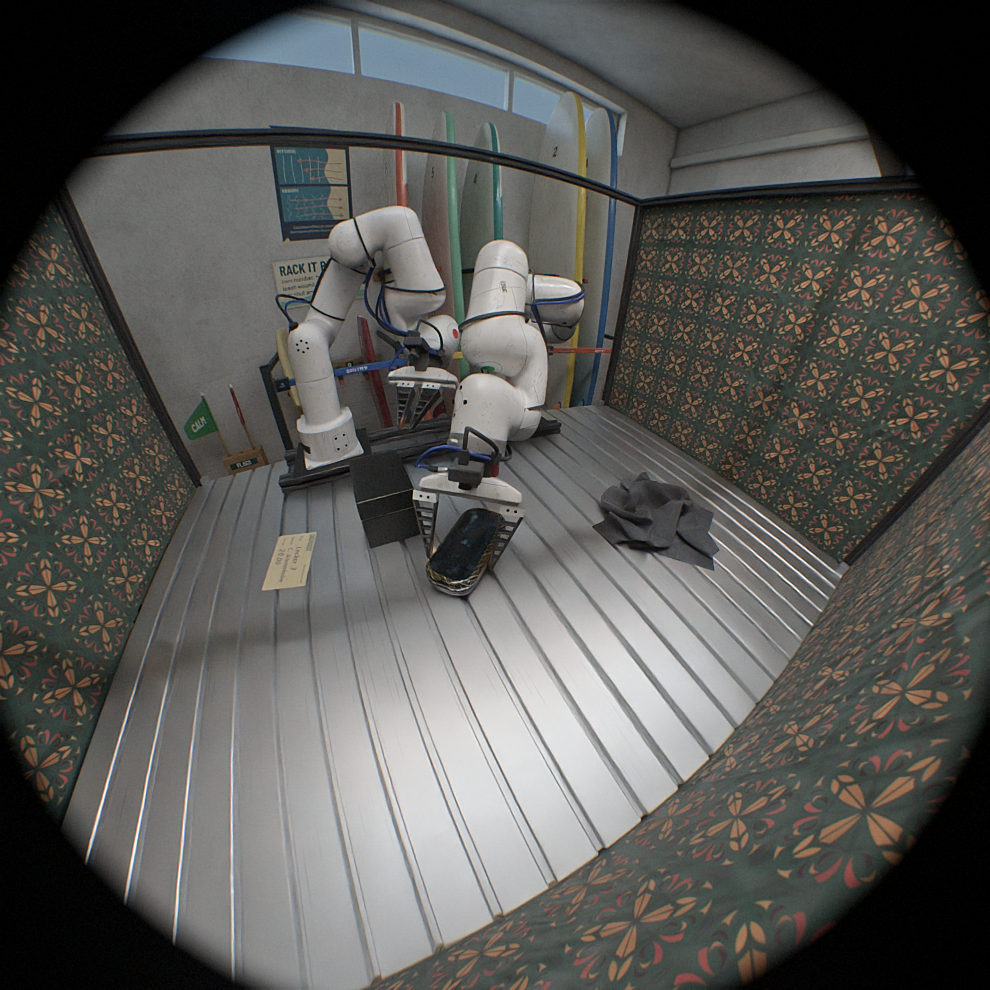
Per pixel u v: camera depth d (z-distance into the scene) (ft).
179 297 3.691
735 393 1.994
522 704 1.010
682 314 2.171
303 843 0.588
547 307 1.433
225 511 1.723
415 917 0.489
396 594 1.352
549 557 1.566
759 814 0.360
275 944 0.397
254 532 1.594
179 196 2.854
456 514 1.859
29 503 0.646
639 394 2.917
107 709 0.726
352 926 0.456
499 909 0.531
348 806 0.690
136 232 2.815
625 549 1.621
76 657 0.699
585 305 6.202
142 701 0.785
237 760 0.744
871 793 0.225
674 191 6.133
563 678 1.077
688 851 0.398
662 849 0.461
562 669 1.106
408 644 1.166
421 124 3.701
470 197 4.319
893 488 1.159
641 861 0.463
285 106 2.769
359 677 1.070
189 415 4.894
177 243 3.217
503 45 3.170
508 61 3.502
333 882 0.527
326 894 0.502
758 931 0.177
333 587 1.352
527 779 0.795
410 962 0.412
